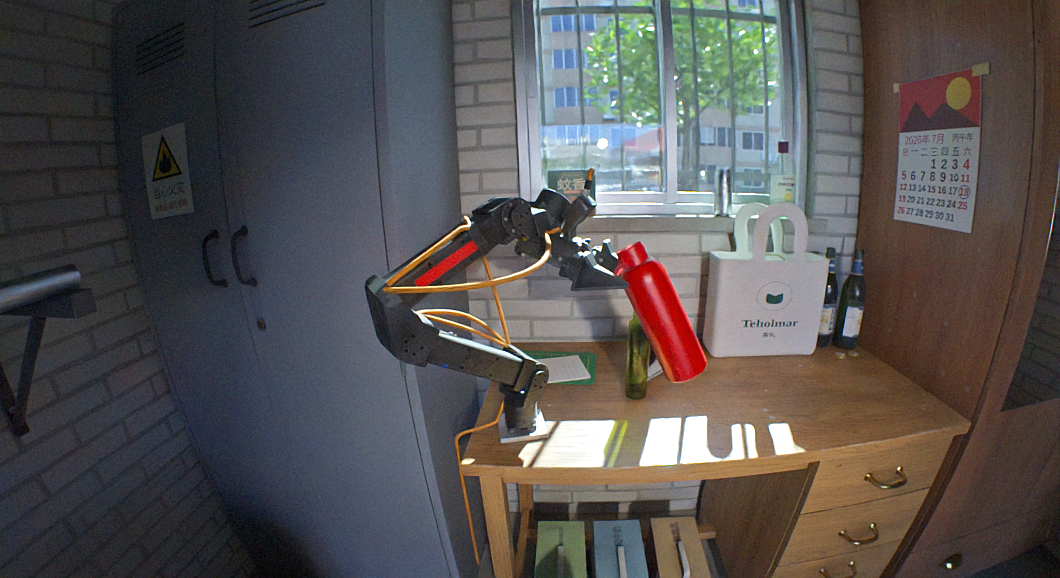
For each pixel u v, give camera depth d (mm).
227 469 899
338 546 931
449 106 957
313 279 703
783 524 705
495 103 1021
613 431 718
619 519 1341
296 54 585
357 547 921
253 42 582
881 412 647
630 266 589
